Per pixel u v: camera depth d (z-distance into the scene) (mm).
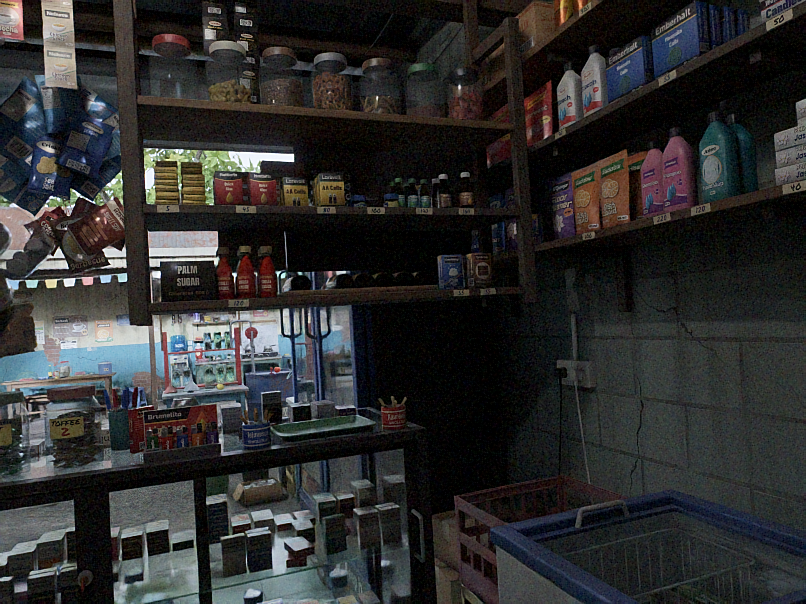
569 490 2098
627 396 1806
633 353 1773
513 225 1930
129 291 1338
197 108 1412
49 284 8585
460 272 1702
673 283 1614
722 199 1165
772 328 1352
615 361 1844
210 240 11824
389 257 1862
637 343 1753
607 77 1473
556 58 1709
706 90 1336
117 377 10897
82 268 2022
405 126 1639
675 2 1483
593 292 1924
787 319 1318
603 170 1545
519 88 1745
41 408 10434
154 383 9026
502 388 2499
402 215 1599
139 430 1412
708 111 1484
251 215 1465
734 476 1466
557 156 1717
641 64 1365
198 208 1400
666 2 1481
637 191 1504
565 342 2077
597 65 1517
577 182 1658
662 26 1303
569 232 1805
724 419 1484
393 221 1688
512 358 2412
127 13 1363
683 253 1578
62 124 1994
